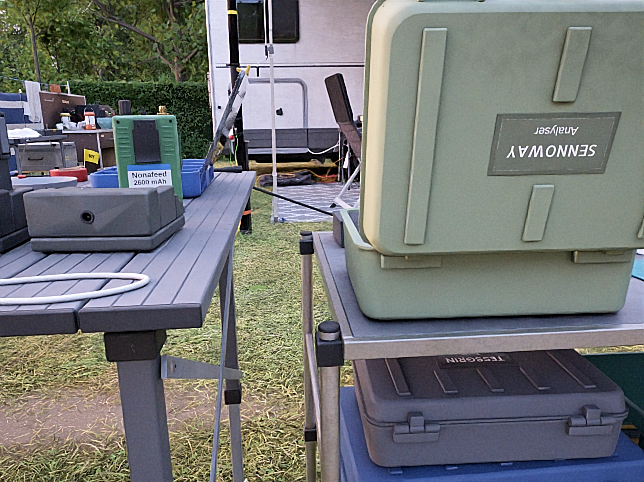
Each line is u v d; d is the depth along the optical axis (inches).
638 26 14.75
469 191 17.05
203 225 18.24
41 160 151.79
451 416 26.52
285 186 242.74
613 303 21.20
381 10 15.05
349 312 22.45
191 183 24.25
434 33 14.42
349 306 23.16
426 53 14.67
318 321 81.67
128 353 13.15
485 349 20.03
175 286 11.60
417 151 16.11
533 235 17.83
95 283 11.90
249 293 94.55
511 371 29.32
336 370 20.65
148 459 14.13
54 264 13.59
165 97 381.29
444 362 30.42
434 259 19.85
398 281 20.45
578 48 14.81
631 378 39.14
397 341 19.63
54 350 71.97
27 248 15.30
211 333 76.37
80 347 72.97
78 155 173.46
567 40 14.71
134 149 19.89
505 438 27.04
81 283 11.92
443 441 26.91
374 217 17.45
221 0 231.25
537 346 20.19
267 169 317.43
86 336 77.20
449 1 14.45
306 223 155.17
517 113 15.80
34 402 59.24
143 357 13.21
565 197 17.34
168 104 385.92
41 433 53.32
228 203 22.94
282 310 85.70
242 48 236.90
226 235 16.62
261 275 105.66
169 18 582.04
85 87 378.29
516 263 20.47
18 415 56.66
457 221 17.59
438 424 26.15
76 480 46.11
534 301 21.00
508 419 26.52
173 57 534.07
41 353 71.87
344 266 29.40
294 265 111.47
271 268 110.08
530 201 17.27
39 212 14.19
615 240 18.28
